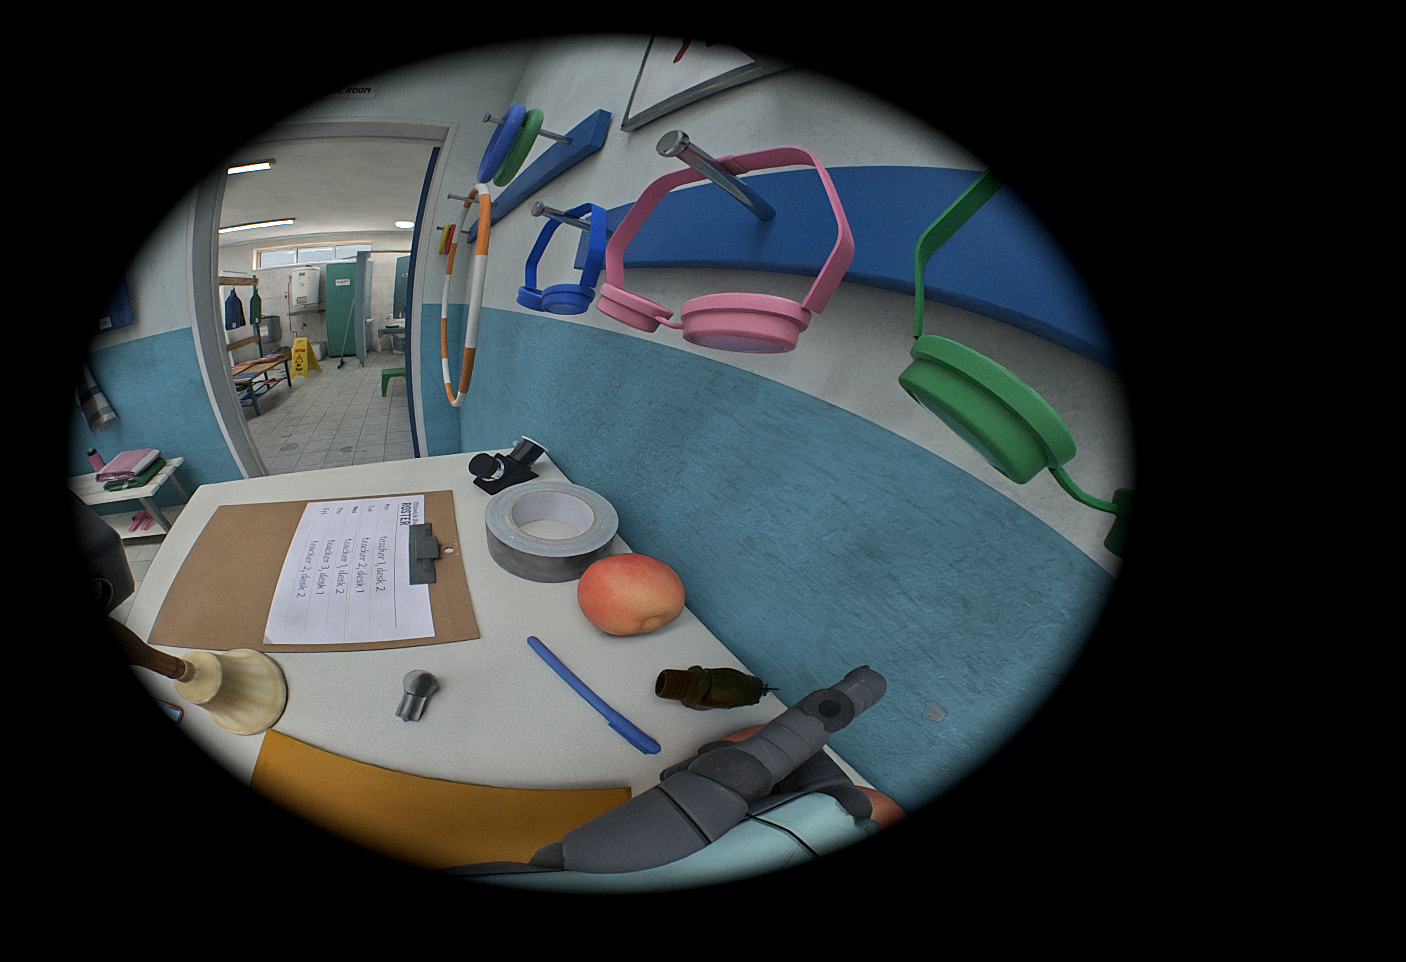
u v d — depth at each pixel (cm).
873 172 6.3
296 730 8.9
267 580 18.6
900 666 11.1
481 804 8.2
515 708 15.9
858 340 12.7
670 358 25.1
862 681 6.0
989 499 8.3
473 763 11.3
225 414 85.3
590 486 40.8
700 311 11.2
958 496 9.7
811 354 15.3
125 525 51.9
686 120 13.7
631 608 19.8
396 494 34.2
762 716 16.3
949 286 6.7
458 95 41.7
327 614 18.2
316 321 375.8
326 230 271.7
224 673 7.8
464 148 63.5
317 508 28.5
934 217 5.6
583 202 30.2
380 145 90.6
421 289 100.8
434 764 10.5
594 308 33.1
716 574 24.5
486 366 82.1
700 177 10.8
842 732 12.9
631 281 26.8
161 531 62.5
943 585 10.0
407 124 45.9
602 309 16.6
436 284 102.4
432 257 93.7
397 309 370.7
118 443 48.9
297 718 9.8
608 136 22.1
